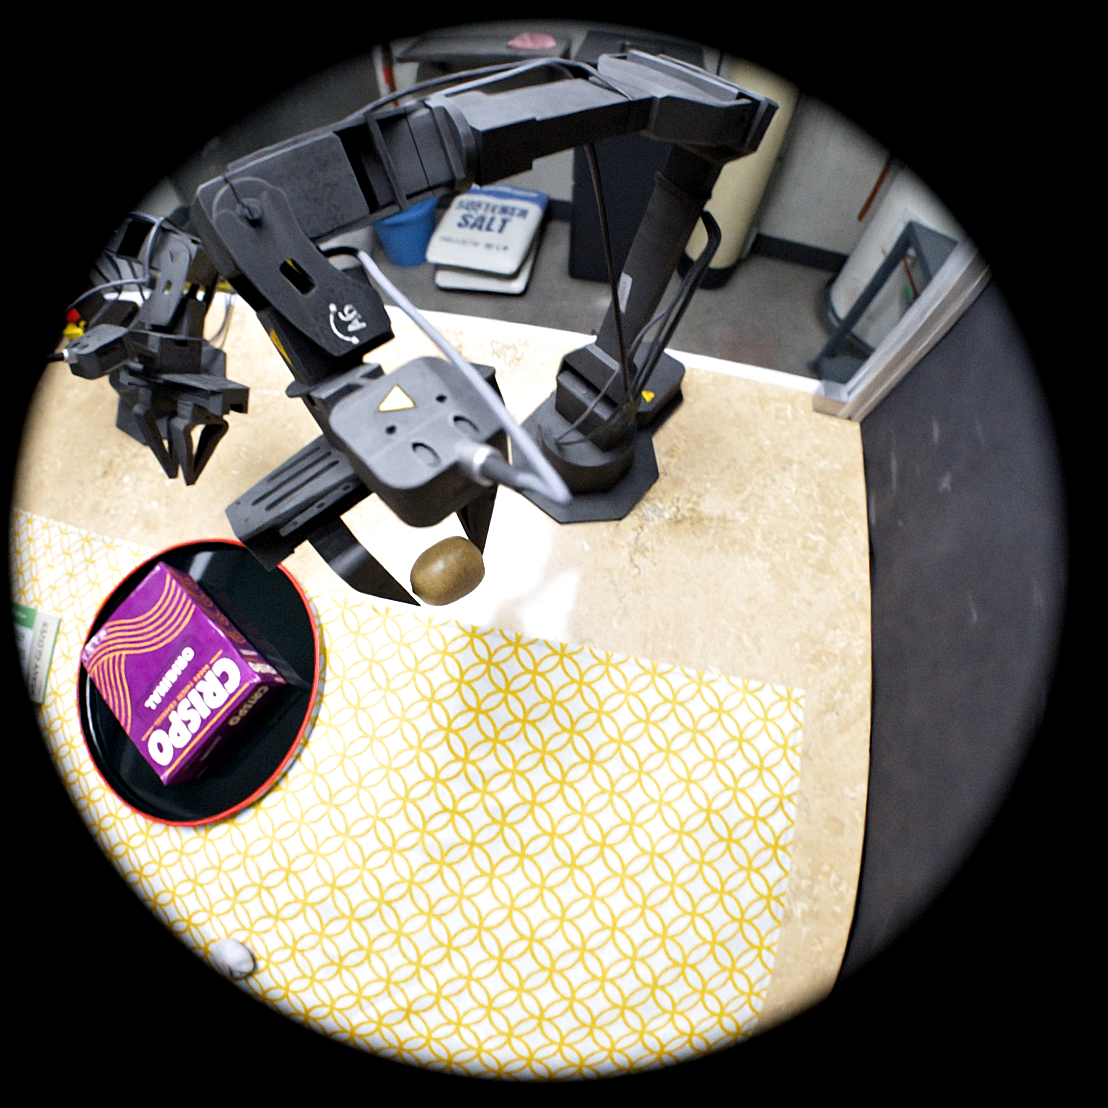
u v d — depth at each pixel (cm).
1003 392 39.8
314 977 43.1
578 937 45.4
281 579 58.6
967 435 45.1
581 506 62.0
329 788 50.5
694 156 32.5
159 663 48.3
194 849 47.4
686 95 22.6
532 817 49.8
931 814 39.7
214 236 14.8
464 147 18.3
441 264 176.5
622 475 63.6
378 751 52.0
